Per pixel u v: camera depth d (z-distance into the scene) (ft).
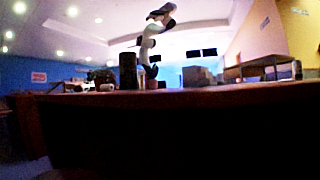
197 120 1.553
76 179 0.939
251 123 1.320
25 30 8.489
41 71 19.692
